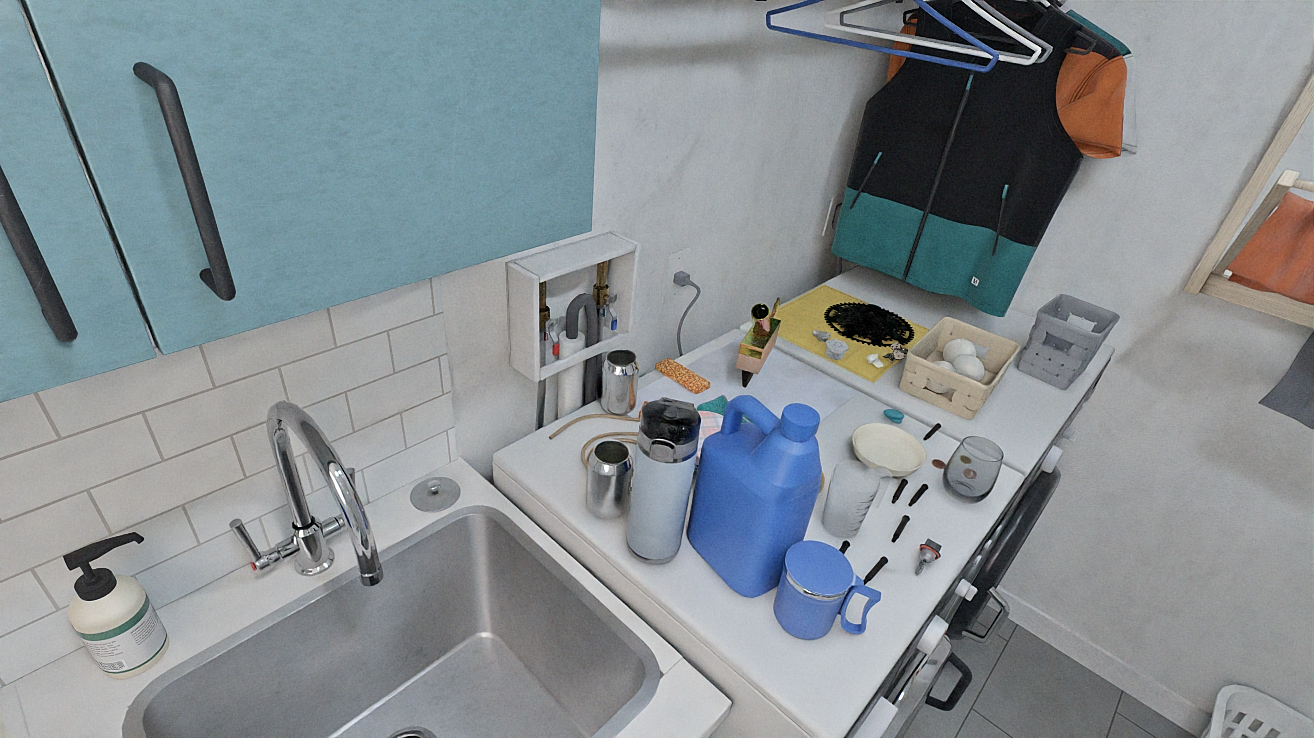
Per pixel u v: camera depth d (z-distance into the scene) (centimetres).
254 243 45.6
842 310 163.4
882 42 162.7
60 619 78.9
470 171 55.6
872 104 156.2
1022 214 141.4
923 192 154.6
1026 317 172.6
